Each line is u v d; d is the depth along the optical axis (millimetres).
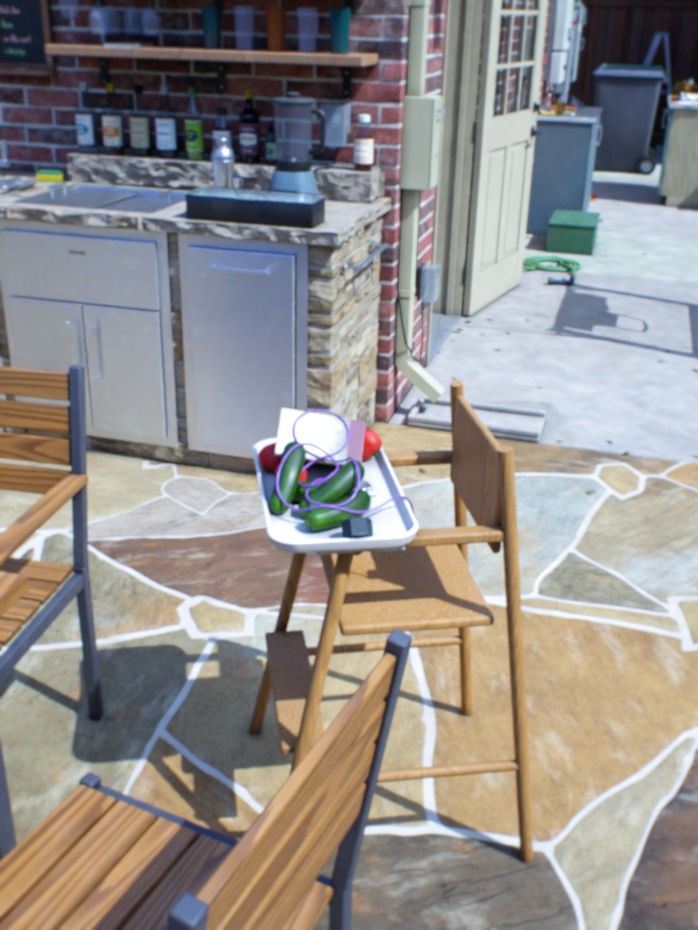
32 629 2092
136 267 3553
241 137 3854
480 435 1903
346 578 1809
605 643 2829
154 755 2370
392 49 3686
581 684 2654
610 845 2143
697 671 2717
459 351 5214
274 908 1138
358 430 1973
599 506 3619
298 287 3430
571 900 2010
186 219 3430
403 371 4270
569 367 5017
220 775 2316
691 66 13097
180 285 3563
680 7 12861
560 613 2970
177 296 3585
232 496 3625
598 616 2957
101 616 2902
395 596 1965
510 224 6083
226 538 3339
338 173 3764
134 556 3218
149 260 3528
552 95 9590
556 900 2008
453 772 1987
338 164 3914
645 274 6844
